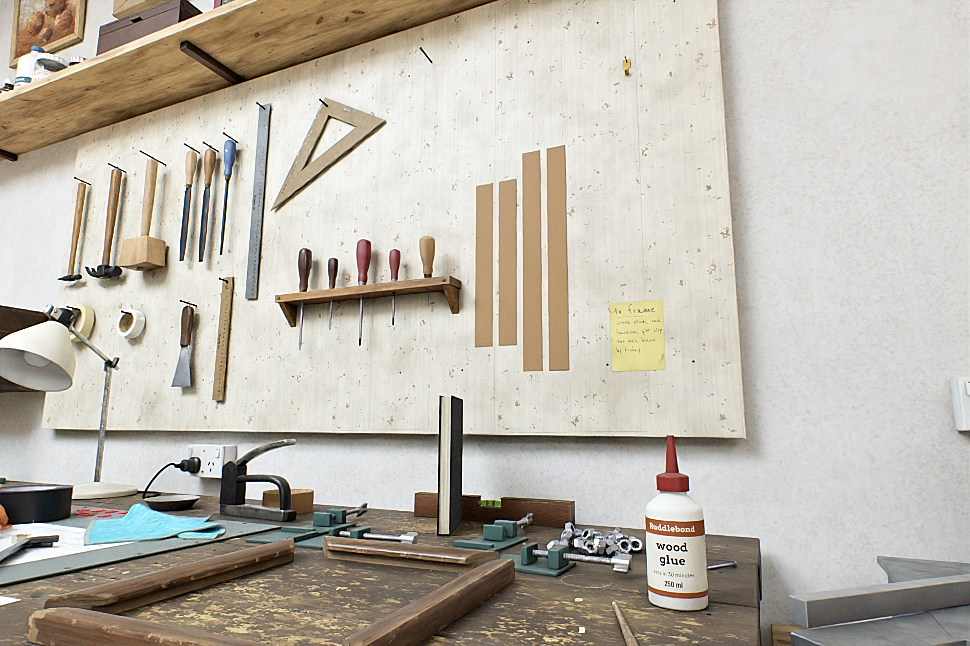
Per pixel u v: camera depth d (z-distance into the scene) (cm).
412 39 132.2
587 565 71.2
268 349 136.2
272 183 144.0
